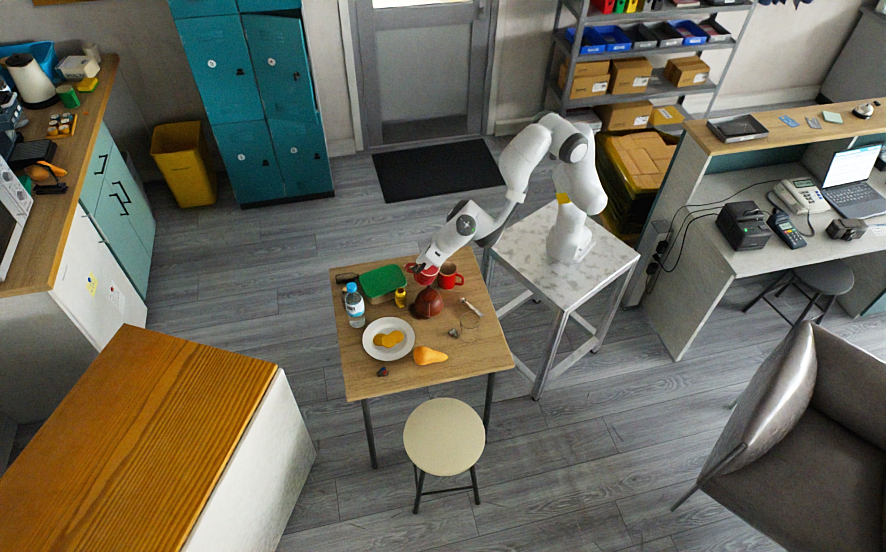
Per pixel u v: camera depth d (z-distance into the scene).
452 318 2.058
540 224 2.380
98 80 2.784
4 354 2.125
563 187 2.029
